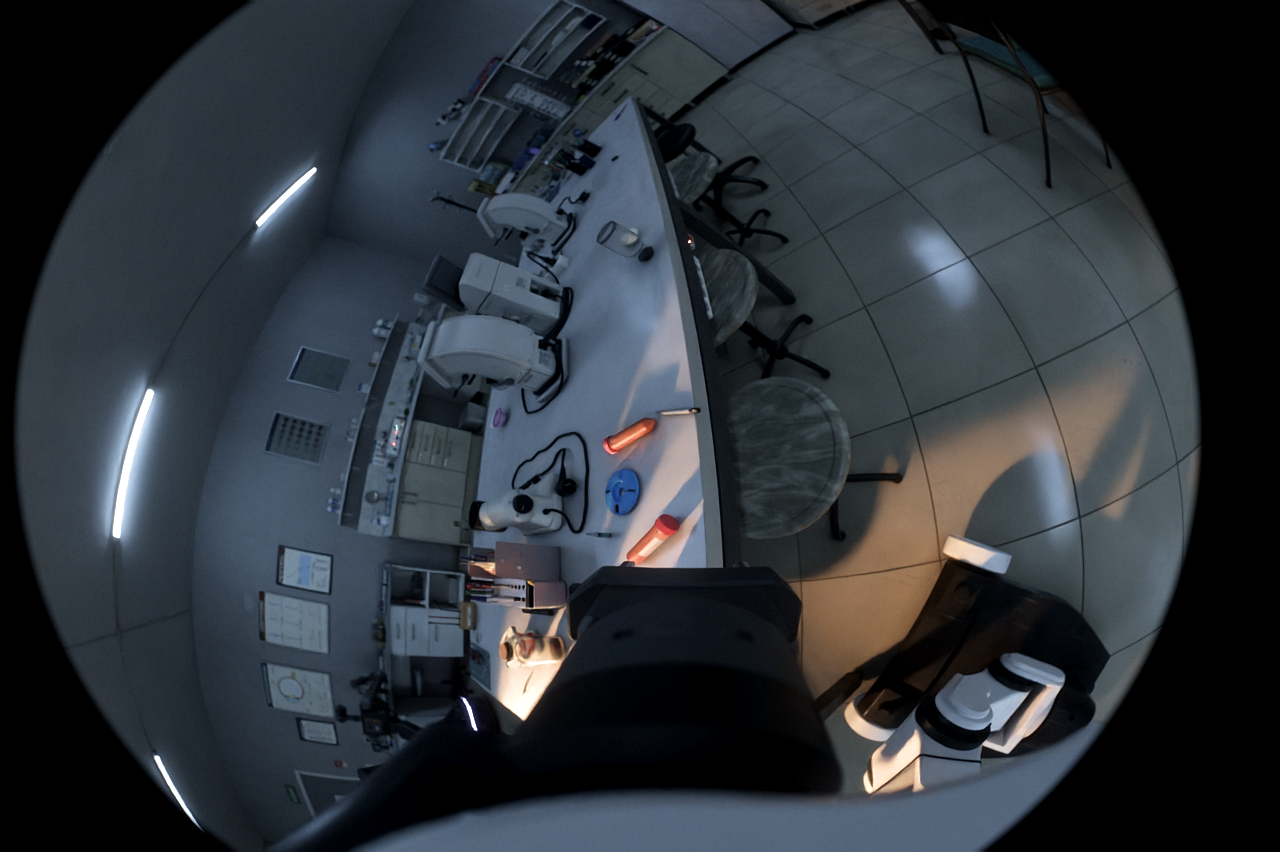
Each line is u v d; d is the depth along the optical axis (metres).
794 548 1.084
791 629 0.154
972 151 0.575
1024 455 0.544
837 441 0.595
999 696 0.224
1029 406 0.545
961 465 0.707
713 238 1.038
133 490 1.016
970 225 0.679
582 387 0.884
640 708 0.057
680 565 0.512
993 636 0.396
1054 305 0.451
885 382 0.956
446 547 3.880
